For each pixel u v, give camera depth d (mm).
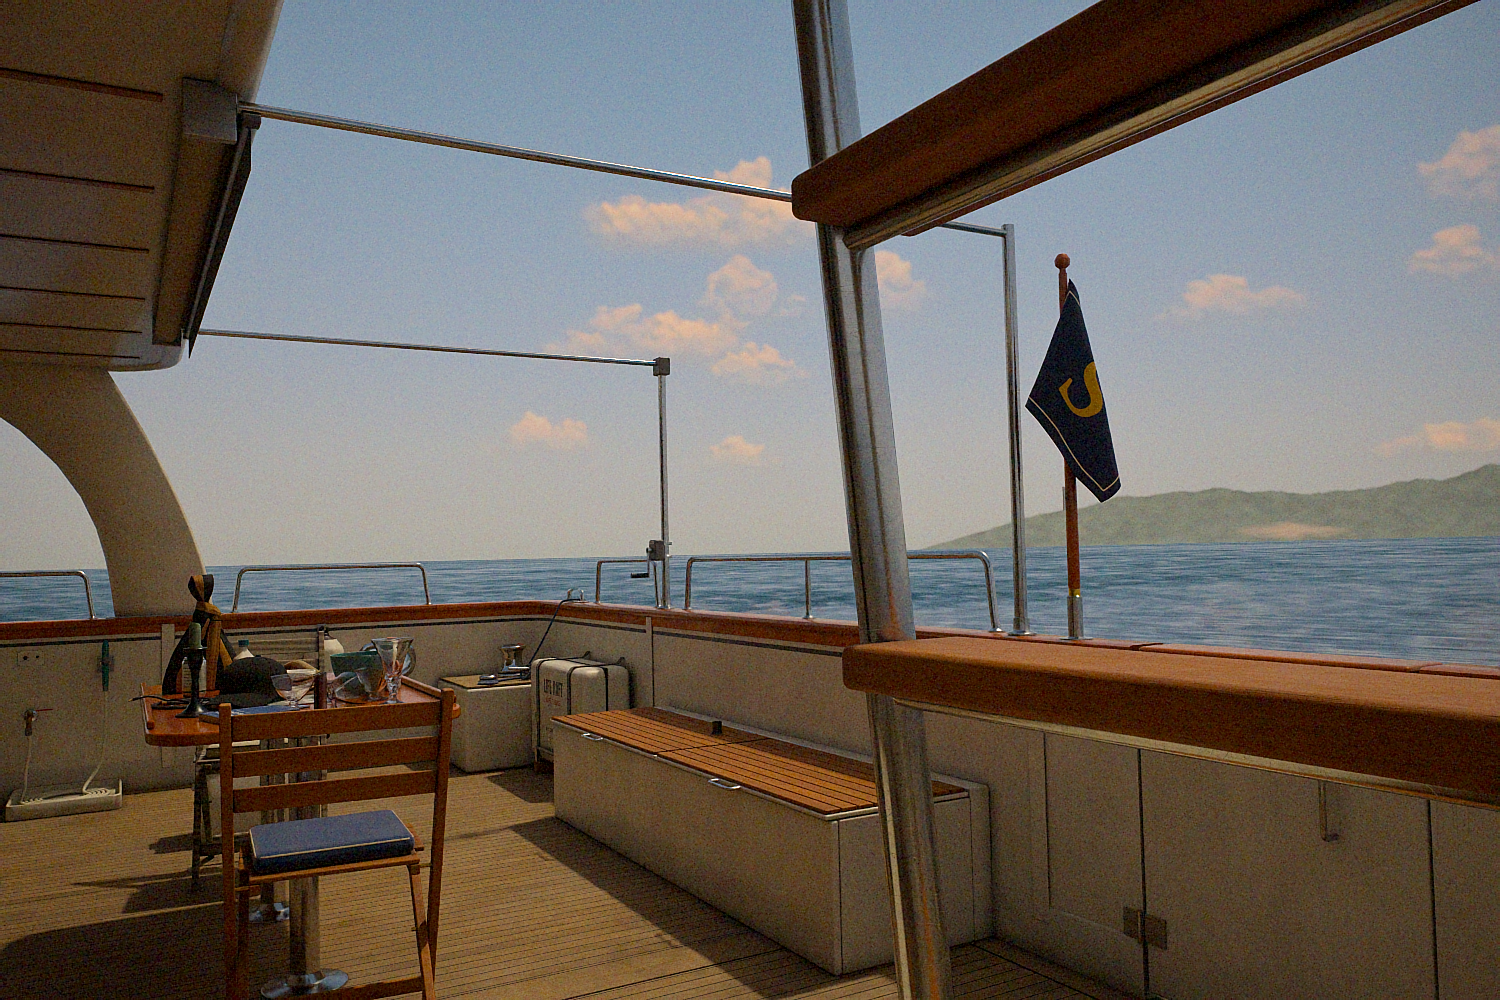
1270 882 2440
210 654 3468
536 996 2846
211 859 4248
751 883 3320
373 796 2382
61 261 3445
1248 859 2488
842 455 664
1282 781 2415
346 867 2423
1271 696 397
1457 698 364
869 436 652
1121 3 422
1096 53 434
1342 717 373
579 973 2997
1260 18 400
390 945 3252
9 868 4175
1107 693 462
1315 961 2346
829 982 2898
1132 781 2775
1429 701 359
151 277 3664
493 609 6569
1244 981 2495
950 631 3384
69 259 3425
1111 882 2833
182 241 2929
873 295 657
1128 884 2785
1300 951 2376
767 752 3839
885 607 652
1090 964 2885
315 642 4419
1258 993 2464
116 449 5414
